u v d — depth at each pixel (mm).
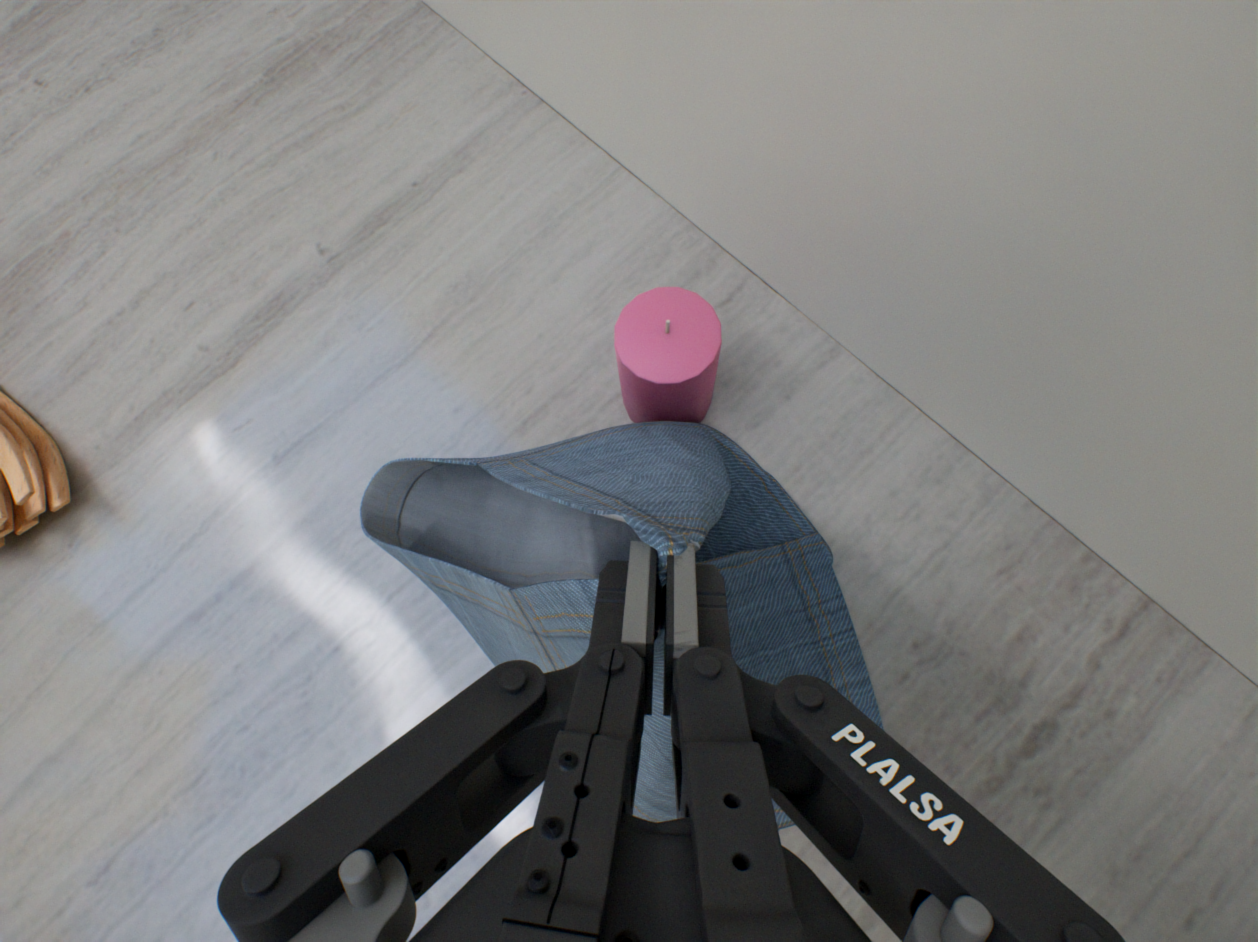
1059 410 284
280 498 380
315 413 393
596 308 396
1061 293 241
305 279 418
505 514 360
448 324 401
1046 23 183
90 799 344
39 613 373
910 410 364
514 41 413
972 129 222
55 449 395
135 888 330
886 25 219
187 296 422
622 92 363
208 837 334
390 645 353
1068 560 337
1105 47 176
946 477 353
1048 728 317
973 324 286
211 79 469
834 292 346
